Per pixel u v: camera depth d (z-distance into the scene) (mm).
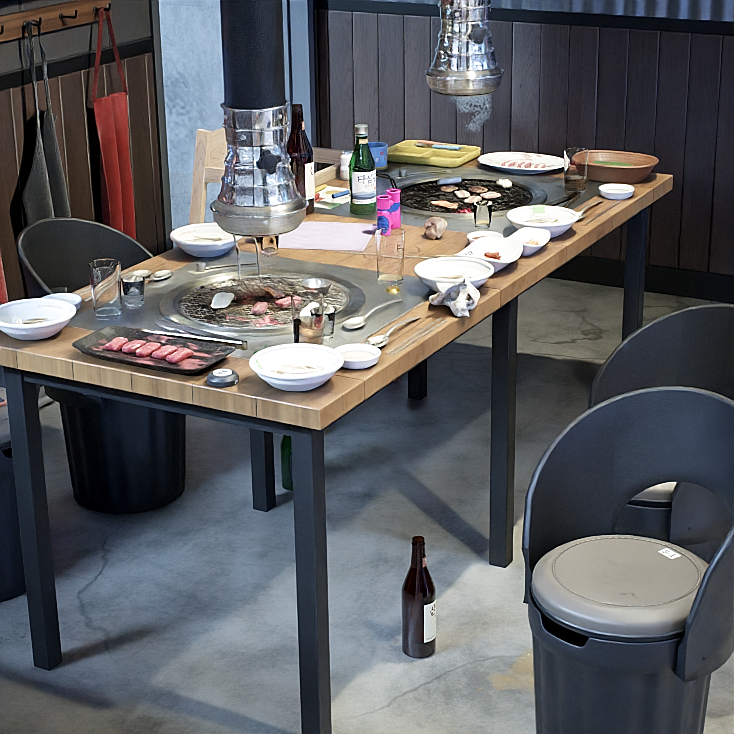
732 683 3257
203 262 3479
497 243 3522
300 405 2738
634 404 2931
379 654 3386
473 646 3411
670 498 3161
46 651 3327
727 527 3195
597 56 5493
